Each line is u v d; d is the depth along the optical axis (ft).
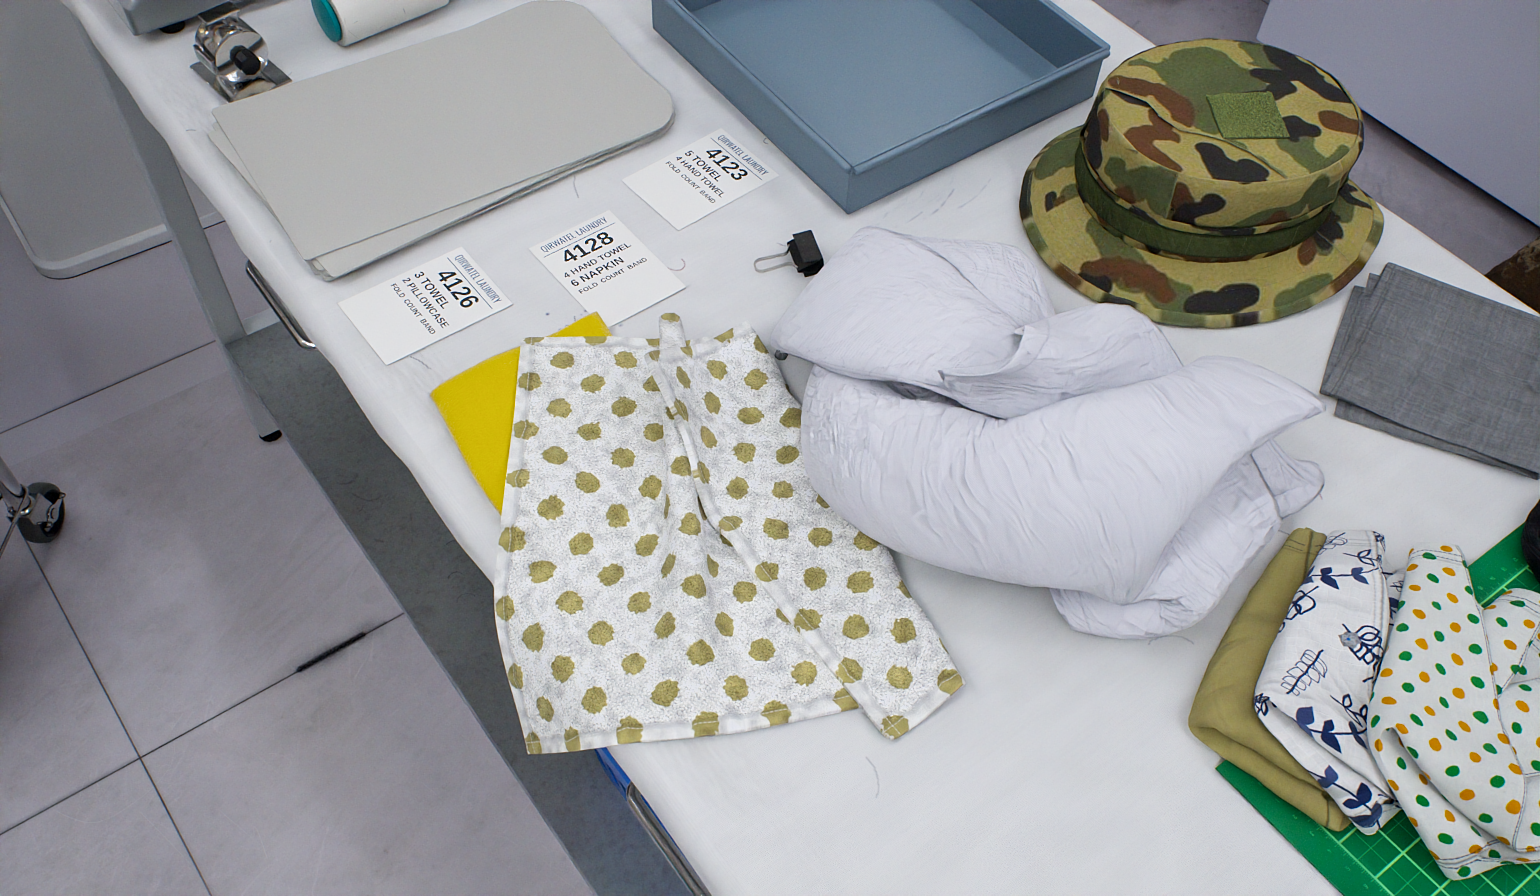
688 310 3.395
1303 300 3.446
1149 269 3.411
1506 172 7.673
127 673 5.829
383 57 3.848
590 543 2.943
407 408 3.174
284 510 6.350
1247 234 3.320
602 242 3.512
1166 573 2.788
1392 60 7.912
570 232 3.529
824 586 2.894
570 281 3.426
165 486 6.403
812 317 3.063
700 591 2.820
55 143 6.663
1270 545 3.045
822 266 3.466
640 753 2.690
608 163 3.702
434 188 3.545
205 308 5.813
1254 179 3.194
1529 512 3.127
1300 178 3.209
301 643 5.944
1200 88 3.386
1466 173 7.870
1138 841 2.625
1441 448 3.210
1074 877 2.579
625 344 3.255
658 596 2.860
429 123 3.693
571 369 3.201
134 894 5.281
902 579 2.950
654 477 3.034
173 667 5.853
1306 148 3.261
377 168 3.580
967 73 3.970
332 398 5.828
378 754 5.654
